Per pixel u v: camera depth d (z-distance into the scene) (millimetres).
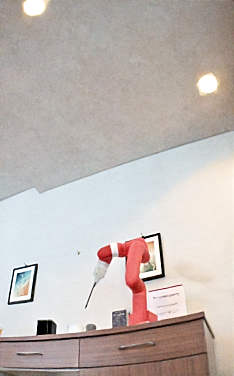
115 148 2720
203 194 2255
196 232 2085
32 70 2088
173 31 1846
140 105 2368
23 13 1701
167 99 2316
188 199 2290
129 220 2417
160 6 1692
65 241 2577
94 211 2647
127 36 1894
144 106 2374
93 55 2016
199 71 2097
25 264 2594
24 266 2576
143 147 2710
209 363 1171
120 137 2624
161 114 2432
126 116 2453
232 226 1982
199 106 2353
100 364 1316
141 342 1309
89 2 1674
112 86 2230
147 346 1284
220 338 1567
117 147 2711
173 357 1200
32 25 1787
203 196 2244
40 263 2546
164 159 2672
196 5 1660
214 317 1665
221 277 1801
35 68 2076
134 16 1765
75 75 2146
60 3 1667
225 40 1861
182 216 2220
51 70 2101
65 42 1921
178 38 1889
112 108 2392
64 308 2163
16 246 2819
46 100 2312
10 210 3230
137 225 2352
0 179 3180
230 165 2306
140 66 2090
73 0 1655
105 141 2657
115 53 2005
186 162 2535
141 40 1917
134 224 2371
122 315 1753
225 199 2139
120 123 2509
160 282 1974
